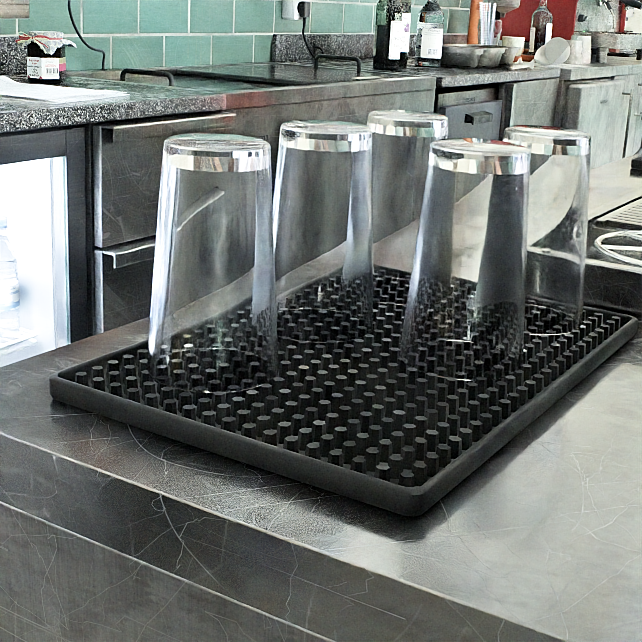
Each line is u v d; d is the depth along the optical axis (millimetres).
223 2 2862
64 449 440
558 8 4203
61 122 1675
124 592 433
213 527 396
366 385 503
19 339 1848
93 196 1808
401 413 467
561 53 3814
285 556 380
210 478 422
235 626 402
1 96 1763
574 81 3743
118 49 2554
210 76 2621
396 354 551
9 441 451
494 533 389
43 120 1641
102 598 442
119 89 2014
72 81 2140
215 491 411
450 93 2940
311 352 540
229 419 450
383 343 565
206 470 428
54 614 463
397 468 420
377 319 603
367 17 3532
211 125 1965
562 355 559
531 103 3428
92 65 2490
